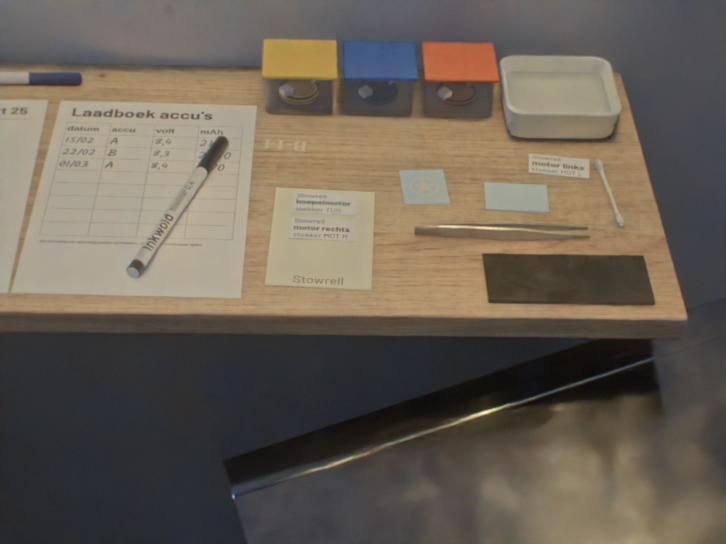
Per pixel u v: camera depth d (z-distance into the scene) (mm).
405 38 1079
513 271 921
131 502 1471
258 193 976
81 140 1012
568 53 1091
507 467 909
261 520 901
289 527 895
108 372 1332
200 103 1052
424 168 1003
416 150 1018
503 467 909
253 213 960
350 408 1374
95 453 1415
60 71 1076
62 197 965
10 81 1057
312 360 1326
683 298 1278
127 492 1459
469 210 970
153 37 1074
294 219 955
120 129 1024
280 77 1018
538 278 917
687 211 1206
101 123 1028
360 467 920
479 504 893
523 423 930
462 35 1078
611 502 884
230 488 920
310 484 915
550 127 1020
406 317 893
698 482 888
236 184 982
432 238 947
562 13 1066
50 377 1336
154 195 970
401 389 1357
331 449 932
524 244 946
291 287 907
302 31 1073
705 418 919
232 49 1083
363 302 899
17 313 884
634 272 925
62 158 996
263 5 1056
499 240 948
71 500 1467
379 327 899
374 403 1370
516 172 1003
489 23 1071
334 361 1328
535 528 878
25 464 1425
